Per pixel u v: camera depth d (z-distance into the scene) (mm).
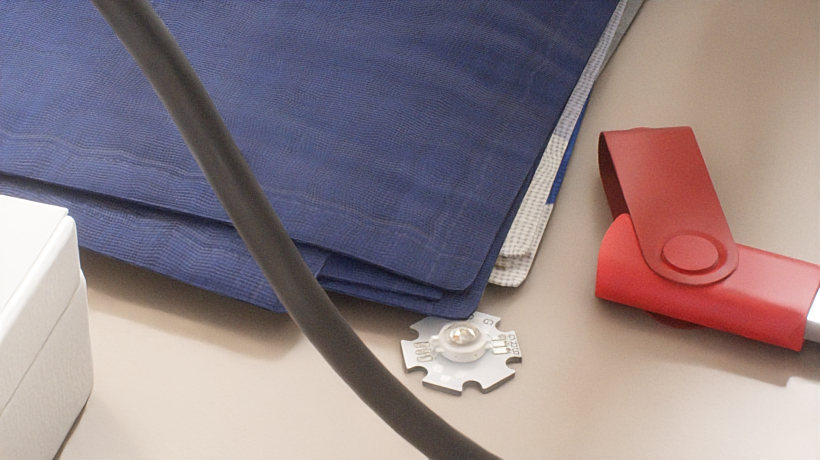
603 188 431
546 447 377
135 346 395
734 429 381
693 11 478
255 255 319
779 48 468
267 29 448
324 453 376
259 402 385
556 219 424
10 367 344
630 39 470
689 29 473
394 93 432
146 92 431
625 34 471
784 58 465
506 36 449
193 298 405
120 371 390
